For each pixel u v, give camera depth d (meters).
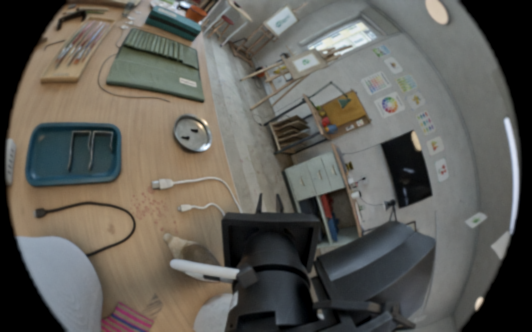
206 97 0.366
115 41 0.159
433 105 1.123
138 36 0.205
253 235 0.141
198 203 0.257
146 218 0.175
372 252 0.058
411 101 1.346
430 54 0.867
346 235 1.733
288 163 2.365
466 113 0.663
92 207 0.113
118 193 0.152
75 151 0.103
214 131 0.351
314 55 1.620
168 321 0.118
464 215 0.773
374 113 1.719
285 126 2.002
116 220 0.137
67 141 0.091
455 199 0.937
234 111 1.727
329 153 1.657
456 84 0.650
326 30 1.994
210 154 0.319
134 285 0.116
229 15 1.833
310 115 2.260
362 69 1.722
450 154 1.016
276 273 0.081
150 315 0.105
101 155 0.139
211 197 0.284
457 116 0.855
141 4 0.209
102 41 0.128
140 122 0.208
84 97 0.117
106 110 0.155
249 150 1.692
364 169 1.861
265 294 0.063
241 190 1.380
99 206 0.123
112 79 0.161
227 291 0.221
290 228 0.154
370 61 1.618
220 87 1.670
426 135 1.264
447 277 0.710
